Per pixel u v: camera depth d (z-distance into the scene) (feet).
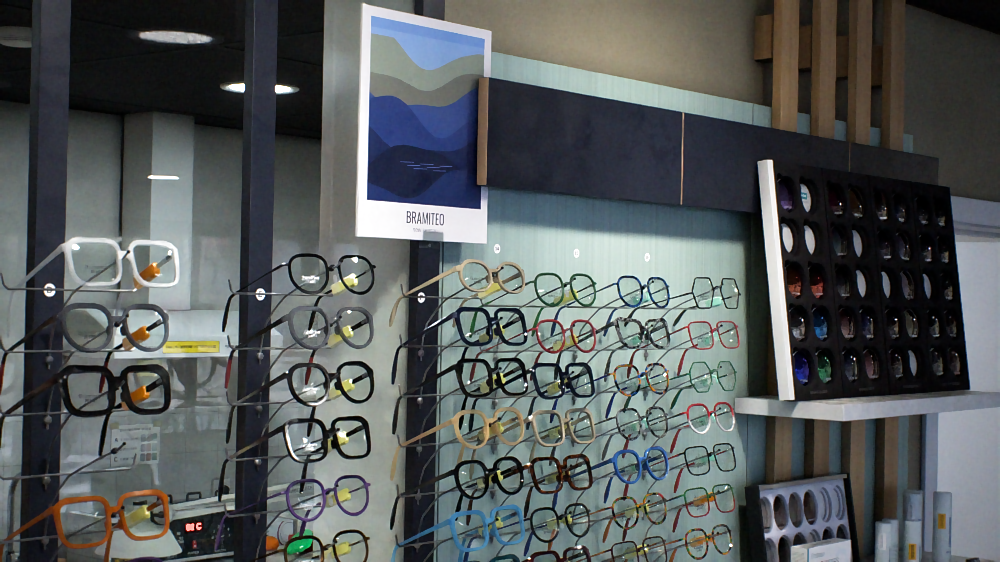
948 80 10.981
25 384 5.309
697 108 8.392
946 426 13.762
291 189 19.984
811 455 9.216
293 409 19.998
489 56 6.964
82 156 17.653
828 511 9.221
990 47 11.497
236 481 6.004
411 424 6.684
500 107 6.913
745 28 9.009
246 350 5.980
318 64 13.868
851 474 9.542
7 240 16.952
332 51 7.183
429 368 6.648
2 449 16.894
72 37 12.660
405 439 6.790
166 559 17.171
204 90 15.796
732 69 8.909
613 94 7.833
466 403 7.030
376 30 6.439
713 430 8.527
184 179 17.918
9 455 16.958
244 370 5.985
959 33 11.108
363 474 6.971
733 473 8.679
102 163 17.853
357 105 7.056
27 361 5.304
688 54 8.579
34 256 5.289
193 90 15.813
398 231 6.549
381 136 6.468
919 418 10.680
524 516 7.261
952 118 11.032
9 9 11.452
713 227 8.514
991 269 13.508
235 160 19.299
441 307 6.913
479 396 6.278
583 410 6.994
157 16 11.620
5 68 14.508
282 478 19.867
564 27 7.768
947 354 9.804
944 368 9.799
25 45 12.338
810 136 8.924
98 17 11.712
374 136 6.438
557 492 6.778
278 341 18.148
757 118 8.842
